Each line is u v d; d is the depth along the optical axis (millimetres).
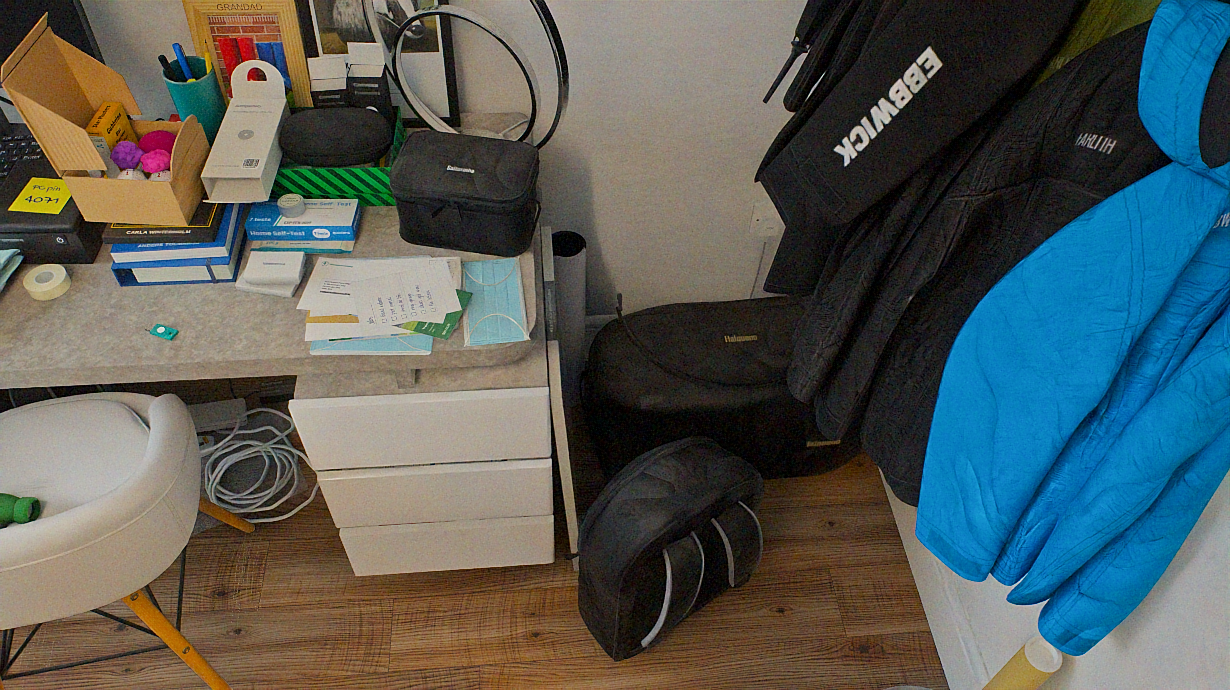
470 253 1458
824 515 2038
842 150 1213
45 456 1513
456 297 1377
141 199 1324
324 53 1562
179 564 1904
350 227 1430
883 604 1906
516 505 1675
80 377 1298
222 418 2104
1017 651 1559
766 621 1872
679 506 1506
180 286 1389
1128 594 1149
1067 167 1019
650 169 1872
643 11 1602
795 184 1432
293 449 2073
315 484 2040
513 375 1469
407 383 1433
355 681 1762
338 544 1947
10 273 1363
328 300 1364
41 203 1376
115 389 1942
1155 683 1205
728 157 1867
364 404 1407
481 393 1428
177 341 1319
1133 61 937
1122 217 975
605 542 1541
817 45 1328
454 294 1381
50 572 1256
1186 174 920
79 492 1472
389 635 1823
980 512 1239
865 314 1373
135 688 1738
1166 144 863
